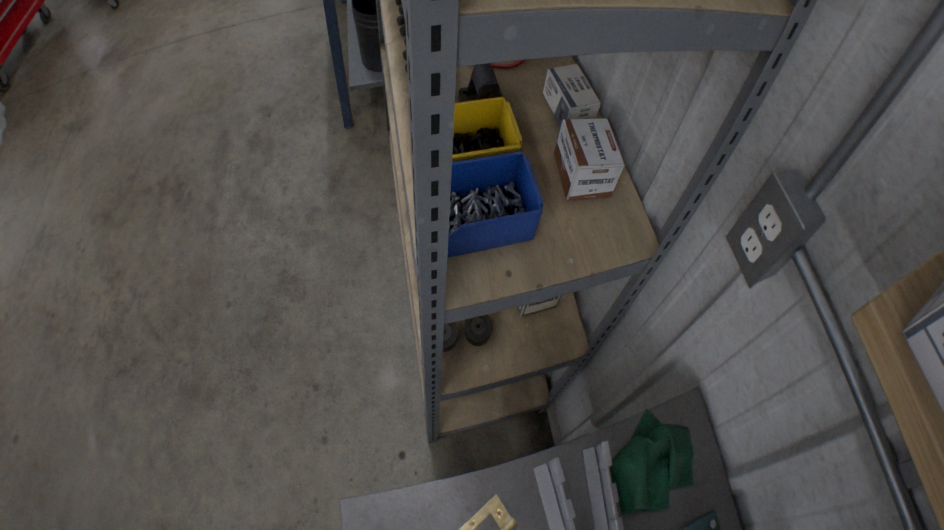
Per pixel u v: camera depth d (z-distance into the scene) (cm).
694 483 53.6
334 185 199.0
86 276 169.1
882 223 29.5
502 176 74.1
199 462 133.0
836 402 35.6
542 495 54.2
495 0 30.7
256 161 206.5
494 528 52.3
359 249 181.8
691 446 55.8
